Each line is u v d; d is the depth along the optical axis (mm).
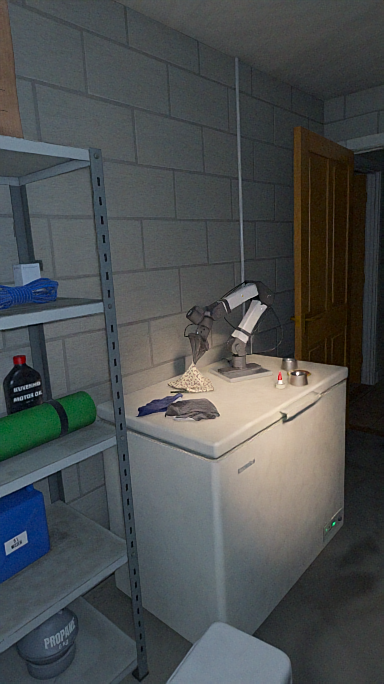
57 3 1519
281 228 2774
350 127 2944
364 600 1751
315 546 1933
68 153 1085
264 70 2445
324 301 2746
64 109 1577
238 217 2423
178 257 2094
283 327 2912
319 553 2031
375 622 1647
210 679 1116
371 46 2218
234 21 1898
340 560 1979
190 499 1416
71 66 1581
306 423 1746
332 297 2854
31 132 1493
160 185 1962
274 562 1654
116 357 1258
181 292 2134
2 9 997
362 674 1453
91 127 1668
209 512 1367
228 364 2101
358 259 4156
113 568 1332
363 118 2880
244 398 1668
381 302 4316
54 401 1274
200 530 1412
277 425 1570
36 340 1556
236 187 2383
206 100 2136
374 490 2517
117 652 1472
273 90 2559
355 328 4301
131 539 1374
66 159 1227
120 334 1872
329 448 1945
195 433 1375
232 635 1239
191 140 2084
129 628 1682
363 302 4256
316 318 2472
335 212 2760
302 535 1819
